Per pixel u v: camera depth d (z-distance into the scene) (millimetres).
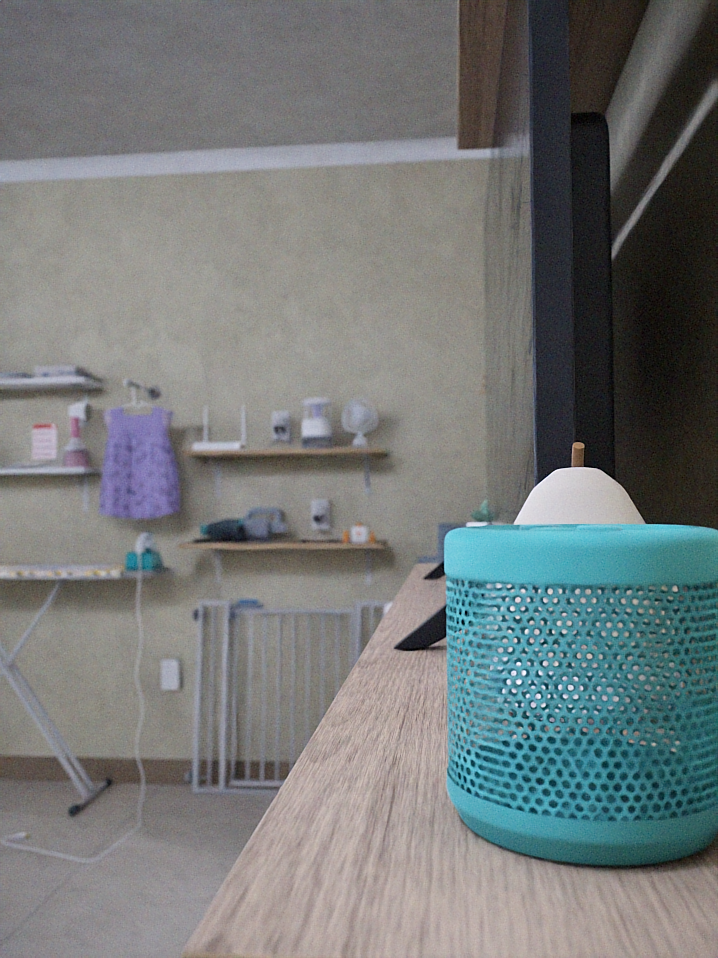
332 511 3613
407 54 2868
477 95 973
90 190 3760
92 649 3709
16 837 3051
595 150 575
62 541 3735
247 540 3456
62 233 3769
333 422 3622
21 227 3789
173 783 3649
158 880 2719
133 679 3686
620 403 954
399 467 3588
